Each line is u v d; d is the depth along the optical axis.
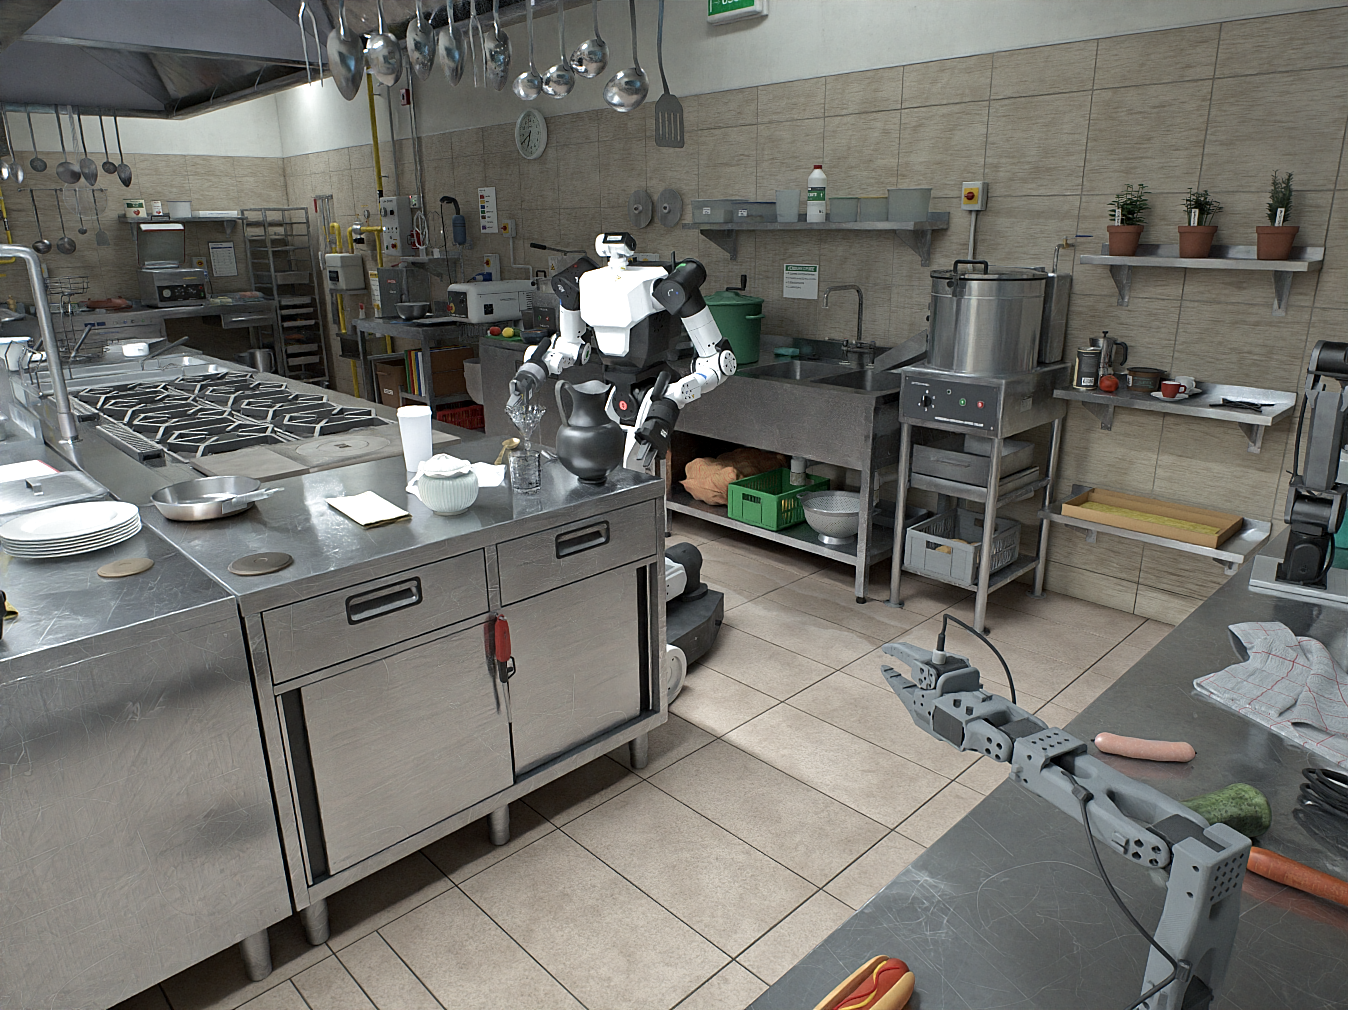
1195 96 3.058
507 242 6.131
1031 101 3.456
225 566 1.802
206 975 1.911
